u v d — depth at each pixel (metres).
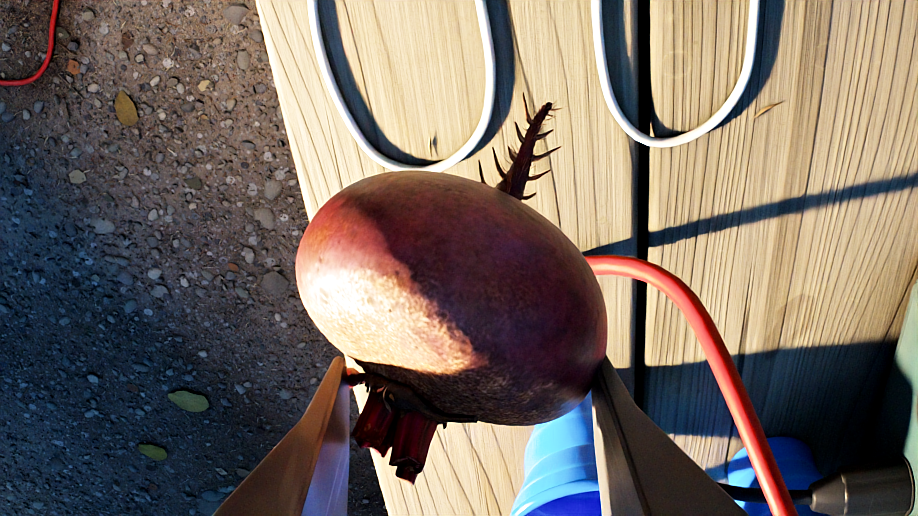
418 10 0.326
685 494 0.194
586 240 0.389
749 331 0.421
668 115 0.351
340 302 0.223
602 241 0.390
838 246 0.389
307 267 0.231
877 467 0.393
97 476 1.830
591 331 0.226
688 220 0.382
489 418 0.237
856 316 0.415
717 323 0.418
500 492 0.499
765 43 0.330
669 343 0.427
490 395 0.221
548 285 0.217
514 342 0.212
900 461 0.394
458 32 0.331
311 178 0.372
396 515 0.515
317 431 0.221
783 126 0.352
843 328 0.420
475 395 0.222
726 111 0.345
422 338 0.213
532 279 0.214
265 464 0.210
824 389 0.446
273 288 1.477
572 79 0.342
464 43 0.334
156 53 1.219
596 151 0.362
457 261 0.209
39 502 1.903
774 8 0.321
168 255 1.447
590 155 0.363
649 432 0.215
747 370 0.438
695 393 0.448
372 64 0.340
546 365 0.218
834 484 0.392
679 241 0.389
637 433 0.215
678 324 0.419
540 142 0.360
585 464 0.381
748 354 0.431
